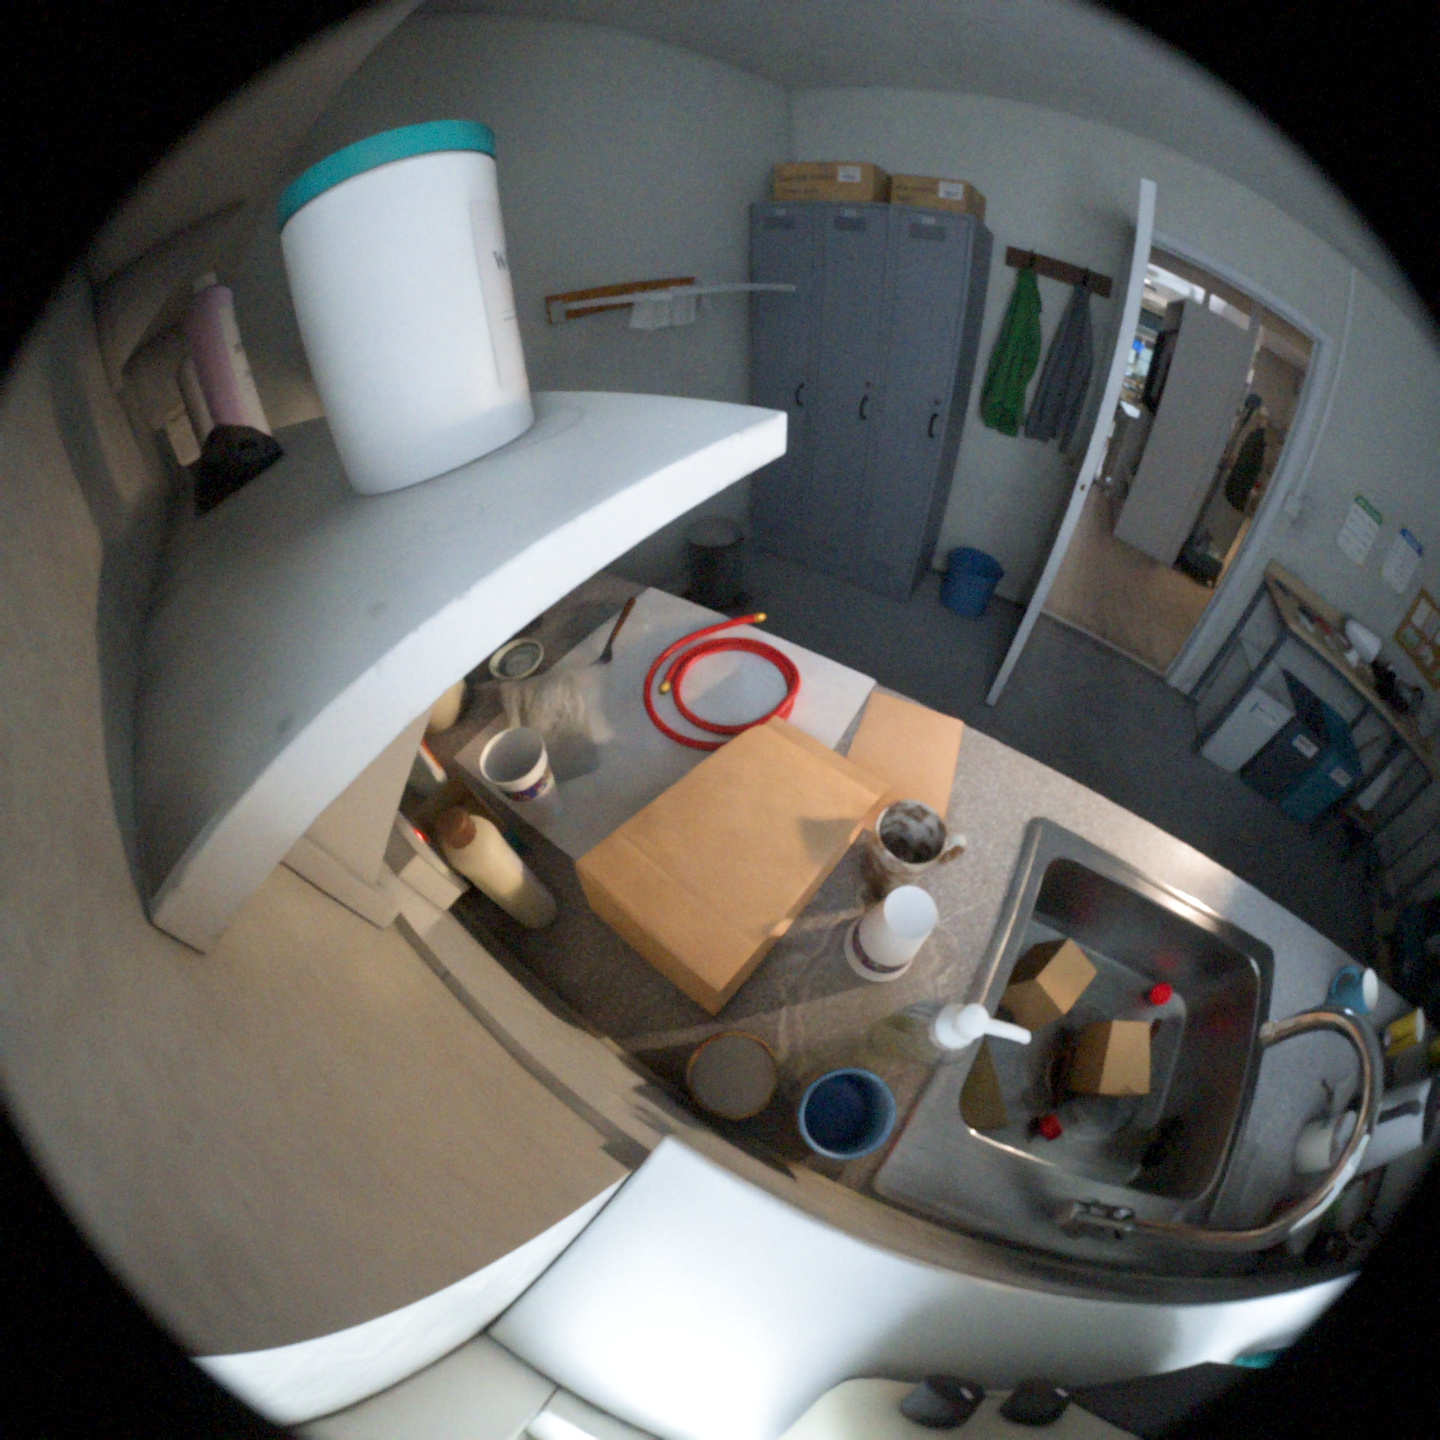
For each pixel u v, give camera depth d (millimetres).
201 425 286
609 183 856
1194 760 1714
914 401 1602
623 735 695
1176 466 2292
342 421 115
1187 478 2284
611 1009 473
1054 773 640
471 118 410
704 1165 159
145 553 157
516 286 917
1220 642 1676
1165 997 526
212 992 52
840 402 1777
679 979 447
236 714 76
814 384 1775
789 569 2514
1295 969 382
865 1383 71
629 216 999
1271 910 454
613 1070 330
